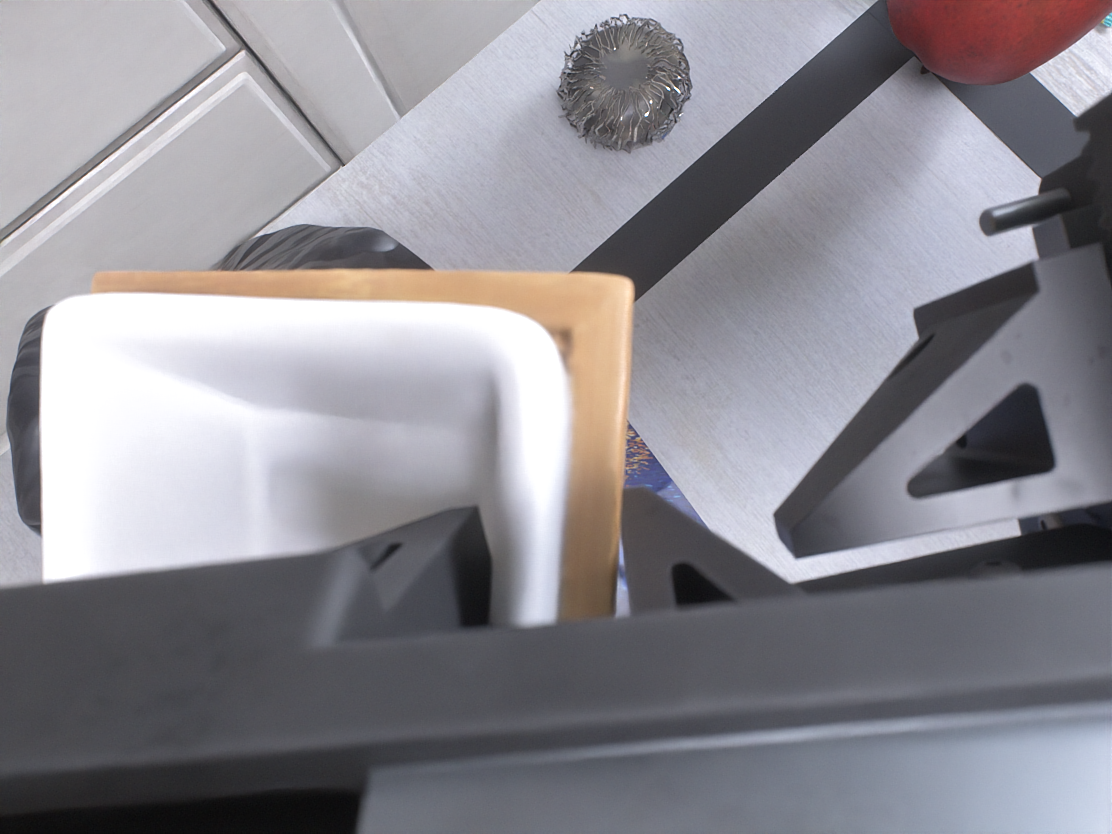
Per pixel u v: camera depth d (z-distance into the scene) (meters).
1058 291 0.088
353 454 0.117
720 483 0.372
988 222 0.122
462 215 0.397
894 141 0.382
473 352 0.076
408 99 0.589
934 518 0.092
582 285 0.082
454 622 0.076
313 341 0.085
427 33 0.531
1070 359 0.088
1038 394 0.088
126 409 0.111
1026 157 0.375
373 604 0.052
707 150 0.389
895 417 0.097
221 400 0.119
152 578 0.051
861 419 0.112
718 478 0.372
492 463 0.105
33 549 0.399
